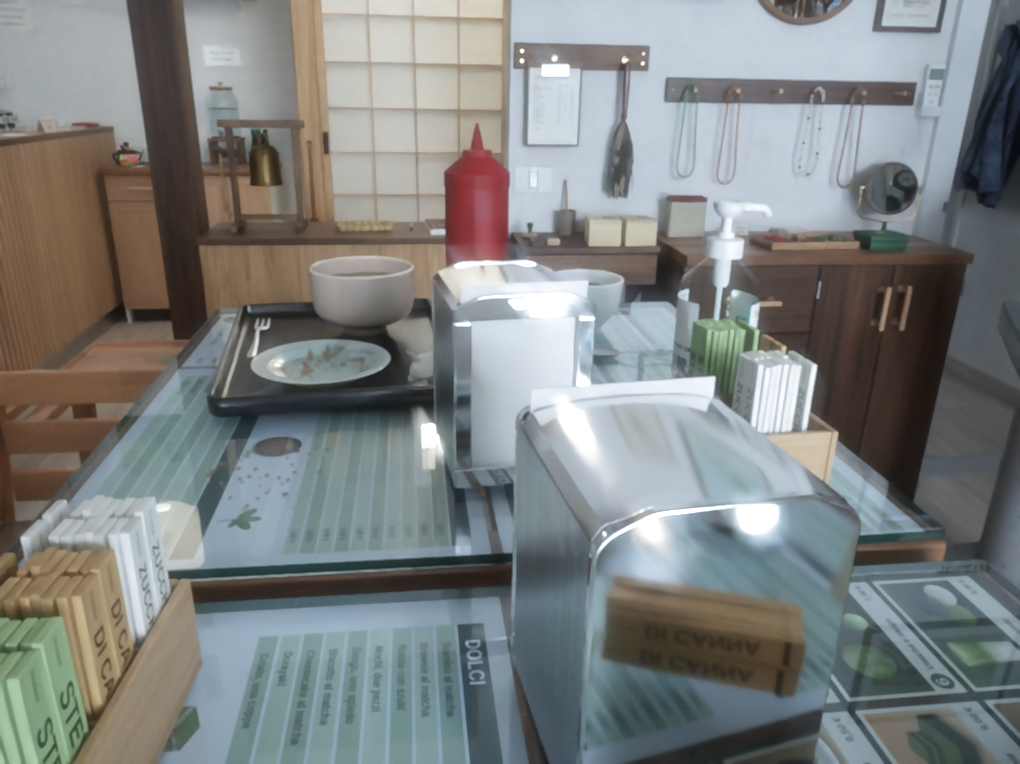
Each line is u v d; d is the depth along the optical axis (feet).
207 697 1.263
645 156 7.918
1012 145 11.657
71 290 13.186
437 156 10.900
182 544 1.684
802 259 7.107
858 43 7.771
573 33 7.430
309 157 10.507
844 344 7.535
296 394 2.276
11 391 3.957
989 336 12.314
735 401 1.878
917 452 8.074
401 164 10.881
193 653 1.250
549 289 1.735
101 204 14.562
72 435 4.049
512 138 7.703
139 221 14.616
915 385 7.789
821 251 7.281
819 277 7.264
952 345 13.167
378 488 1.934
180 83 7.186
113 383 4.004
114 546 1.060
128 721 1.010
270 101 15.436
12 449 4.038
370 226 7.845
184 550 1.662
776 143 8.027
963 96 8.000
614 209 8.072
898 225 8.500
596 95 7.653
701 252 7.141
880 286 7.357
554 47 7.399
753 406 1.790
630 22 7.454
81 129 13.804
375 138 10.721
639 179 7.993
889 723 1.234
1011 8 11.688
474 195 2.967
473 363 1.757
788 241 7.535
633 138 7.841
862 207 8.379
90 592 0.953
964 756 1.174
